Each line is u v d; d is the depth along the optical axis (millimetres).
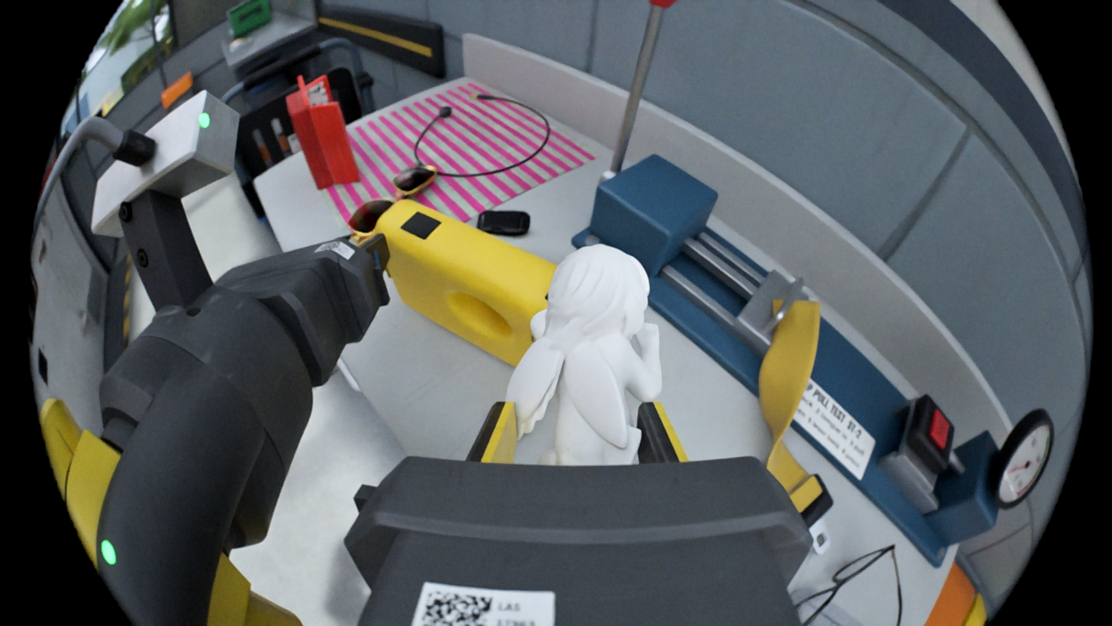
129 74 6265
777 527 67
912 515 239
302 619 693
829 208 353
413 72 811
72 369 569
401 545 66
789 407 275
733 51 326
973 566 271
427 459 91
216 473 56
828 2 213
